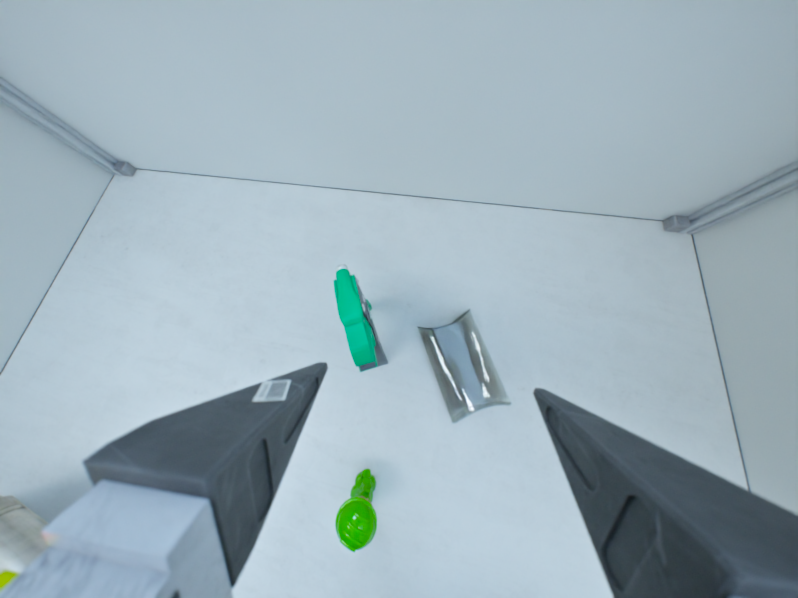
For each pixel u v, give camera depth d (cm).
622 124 24.9
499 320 33.8
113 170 42.8
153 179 43.7
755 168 27.1
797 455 24.3
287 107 28.6
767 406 26.7
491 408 30.7
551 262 35.9
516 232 37.6
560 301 34.2
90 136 38.3
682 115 23.3
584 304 33.9
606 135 26.2
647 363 31.4
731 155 26.2
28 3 22.6
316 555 27.2
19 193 34.3
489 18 19.0
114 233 40.7
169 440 5.2
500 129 27.3
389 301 35.3
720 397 29.9
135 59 26.0
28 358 35.1
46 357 35.1
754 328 28.5
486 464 29.0
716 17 17.2
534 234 37.4
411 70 23.1
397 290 35.7
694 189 30.9
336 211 40.1
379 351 26.5
